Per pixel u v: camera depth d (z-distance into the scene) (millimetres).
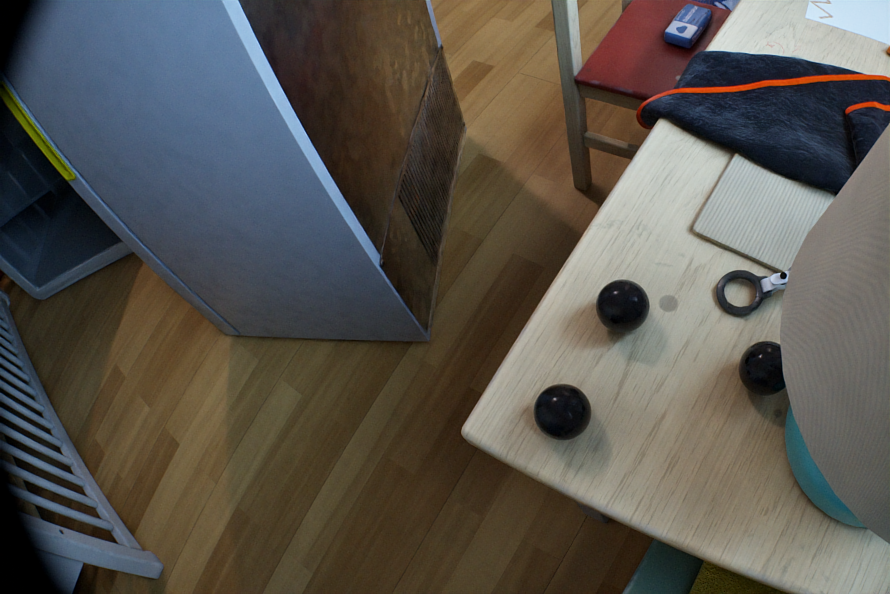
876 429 165
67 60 354
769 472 339
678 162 464
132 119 448
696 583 487
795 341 213
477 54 1333
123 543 666
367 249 698
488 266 1026
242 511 786
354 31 621
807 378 201
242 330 919
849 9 584
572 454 349
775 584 305
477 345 950
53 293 993
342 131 616
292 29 478
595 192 1104
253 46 415
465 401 900
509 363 380
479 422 359
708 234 423
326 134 577
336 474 832
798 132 466
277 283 764
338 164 611
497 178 1128
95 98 409
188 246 670
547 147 1166
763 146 451
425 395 905
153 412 867
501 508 813
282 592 720
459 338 956
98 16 326
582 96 899
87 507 742
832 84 496
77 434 823
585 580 757
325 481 825
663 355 381
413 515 803
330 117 583
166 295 1006
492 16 1416
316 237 663
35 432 668
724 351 382
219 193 574
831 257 192
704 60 520
